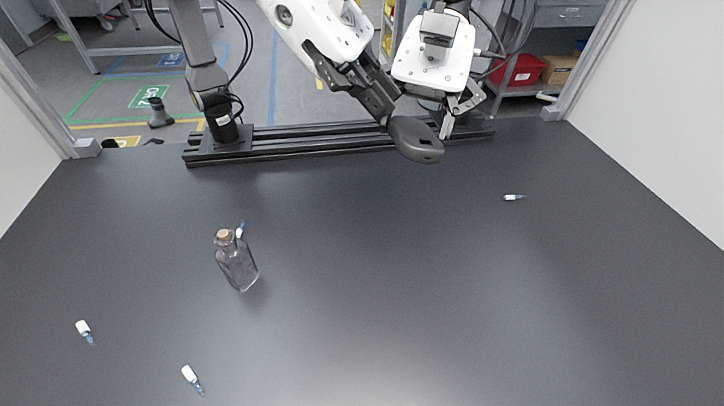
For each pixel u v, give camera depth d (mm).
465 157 852
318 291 558
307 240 637
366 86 337
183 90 2831
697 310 556
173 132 2361
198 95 673
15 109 678
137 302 533
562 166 837
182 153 760
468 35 404
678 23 686
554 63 2546
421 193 746
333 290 560
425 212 702
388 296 555
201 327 507
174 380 452
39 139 730
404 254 620
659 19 722
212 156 772
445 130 397
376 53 3607
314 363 474
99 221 654
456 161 838
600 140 901
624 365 486
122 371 458
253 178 764
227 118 740
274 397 441
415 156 364
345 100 2798
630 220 705
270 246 623
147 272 574
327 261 603
